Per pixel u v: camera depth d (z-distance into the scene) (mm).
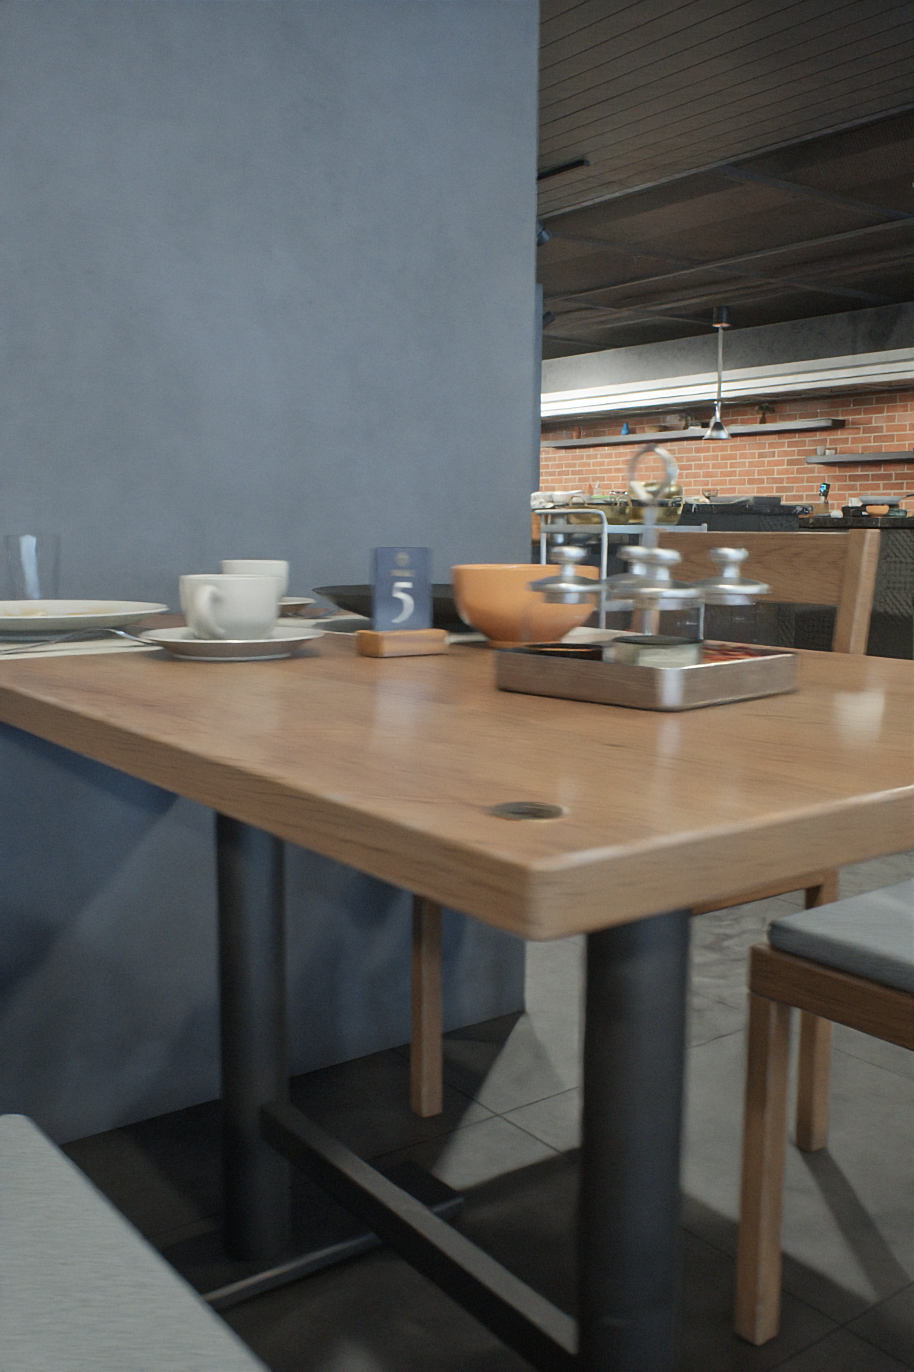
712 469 11896
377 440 1893
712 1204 1580
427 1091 1802
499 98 1951
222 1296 1349
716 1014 2200
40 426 1591
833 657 1097
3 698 882
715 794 523
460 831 456
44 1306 624
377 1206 1180
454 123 1907
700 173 5692
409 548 1086
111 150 1602
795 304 9838
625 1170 871
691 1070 1972
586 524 5686
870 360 9112
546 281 9003
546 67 4409
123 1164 1672
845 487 10711
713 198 6115
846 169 5785
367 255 1844
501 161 1968
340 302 1827
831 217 7105
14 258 1547
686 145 5286
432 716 736
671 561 781
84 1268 656
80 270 1597
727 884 473
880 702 809
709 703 781
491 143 1952
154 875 1761
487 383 2004
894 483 10324
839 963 1188
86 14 1563
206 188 1684
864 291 9283
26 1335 602
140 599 1699
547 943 2572
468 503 2010
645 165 5579
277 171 1743
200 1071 1843
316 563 1856
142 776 686
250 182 1721
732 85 4570
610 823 470
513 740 654
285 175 1751
